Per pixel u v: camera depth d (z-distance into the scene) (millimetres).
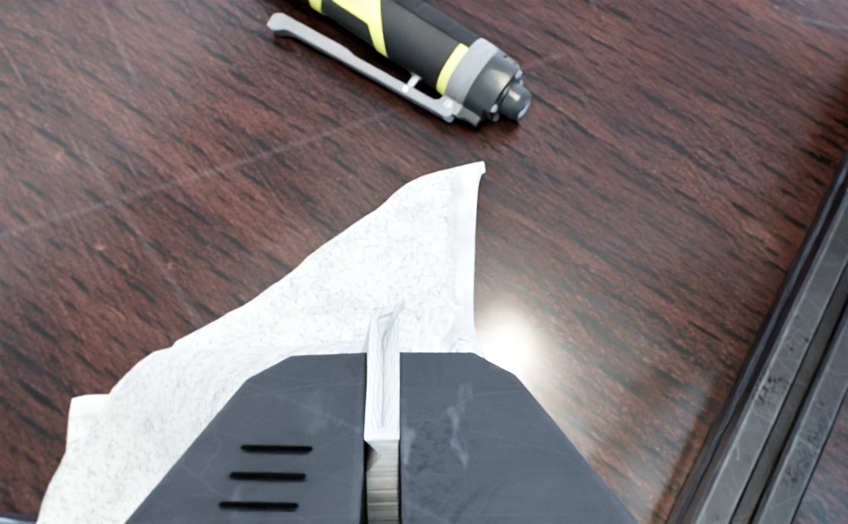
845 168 330
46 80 336
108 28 348
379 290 292
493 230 321
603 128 344
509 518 77
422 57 327
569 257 319
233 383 178
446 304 114
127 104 333
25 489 271
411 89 333
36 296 298
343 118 337
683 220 328
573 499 79
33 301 297
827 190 336
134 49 345
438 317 113
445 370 98
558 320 308
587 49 360
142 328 296
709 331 310
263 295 289
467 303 300
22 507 269
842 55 368
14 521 263
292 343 282
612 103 349
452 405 92
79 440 266
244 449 84
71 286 301
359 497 78
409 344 110
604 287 314
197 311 300
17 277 301
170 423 217
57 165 320
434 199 300
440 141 336
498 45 358
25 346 291
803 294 286
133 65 341
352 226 303
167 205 316
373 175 328
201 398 193
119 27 349
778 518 254
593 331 307
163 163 324
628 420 294
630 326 309
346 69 347
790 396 276
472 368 99
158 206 316
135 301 300
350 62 338
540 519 77
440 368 98
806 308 283
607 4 371
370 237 293
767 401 269
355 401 92
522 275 314
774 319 301
